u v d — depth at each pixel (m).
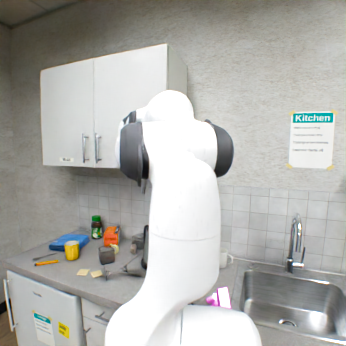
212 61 1.272
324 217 1.129
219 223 0.316
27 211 2.035
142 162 0.345
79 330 1.062
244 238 1.299
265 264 1.246
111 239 1.452
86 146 1.278
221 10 1.221
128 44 1.464
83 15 1.580
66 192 1.812
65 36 1.662
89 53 1.591
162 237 0.298
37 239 2.022
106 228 1.679
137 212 1.559
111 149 1.213
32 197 1.986
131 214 1.580
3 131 1.924
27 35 1.823
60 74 1.303
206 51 1.278
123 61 1.132
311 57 1.082
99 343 1.051
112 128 1.197
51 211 1.906
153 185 0.329
